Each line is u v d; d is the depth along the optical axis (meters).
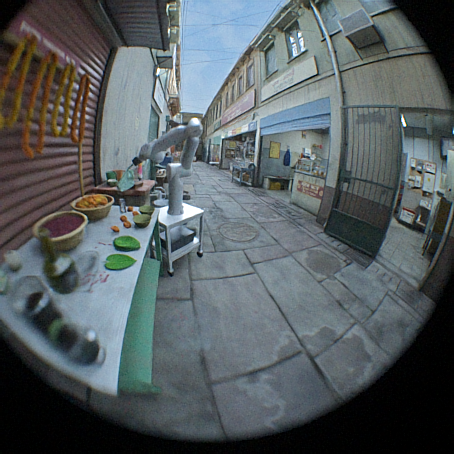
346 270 1.018
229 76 7.305
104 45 0.787
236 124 7.003
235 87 6.977
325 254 1.397
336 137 1.895
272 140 4.947
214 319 0.755
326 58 1.595
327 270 1.114
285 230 2.113
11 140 0.240
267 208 3.107
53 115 0.428
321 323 0.549
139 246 0.558
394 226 1.601
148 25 0.748
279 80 3.215
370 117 1.141
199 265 1.345
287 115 3.240
